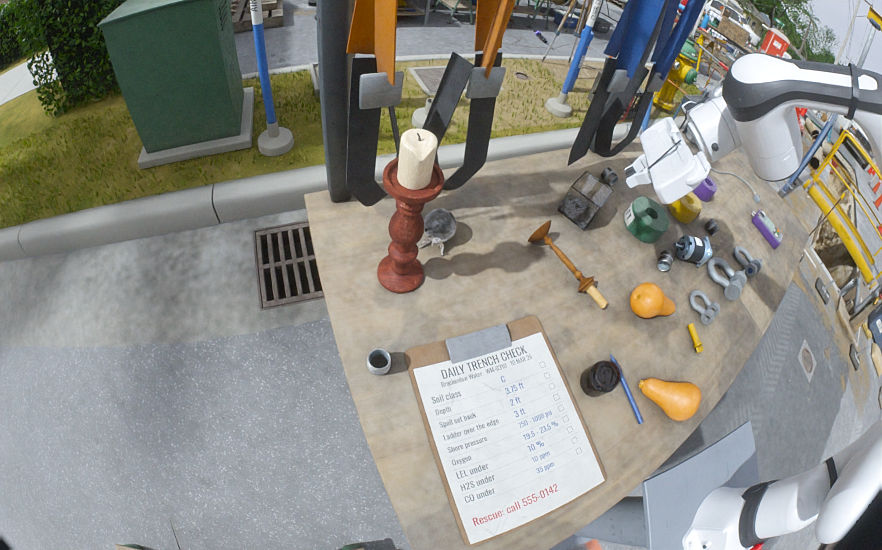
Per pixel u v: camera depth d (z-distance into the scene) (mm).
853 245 1854
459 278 560
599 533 419
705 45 5803
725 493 227
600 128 746
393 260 534
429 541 258
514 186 738
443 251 596
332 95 482
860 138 5789
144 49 1172
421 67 2655
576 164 827
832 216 2265
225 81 1483
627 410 396
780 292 562
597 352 474
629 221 674
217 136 1672
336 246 576
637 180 482
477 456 350
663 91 2763
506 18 376
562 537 253
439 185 388
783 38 8695
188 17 1184
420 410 394
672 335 494
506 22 377
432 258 583
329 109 497
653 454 333
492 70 443
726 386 401
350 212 634
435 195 381
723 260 610
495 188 727
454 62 487
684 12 503
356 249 577
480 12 415
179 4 1123
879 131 103
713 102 382
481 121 528
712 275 586
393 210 650
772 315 511
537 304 536
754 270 579
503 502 300
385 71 394
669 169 406
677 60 2506
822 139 1874
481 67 438
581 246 636
